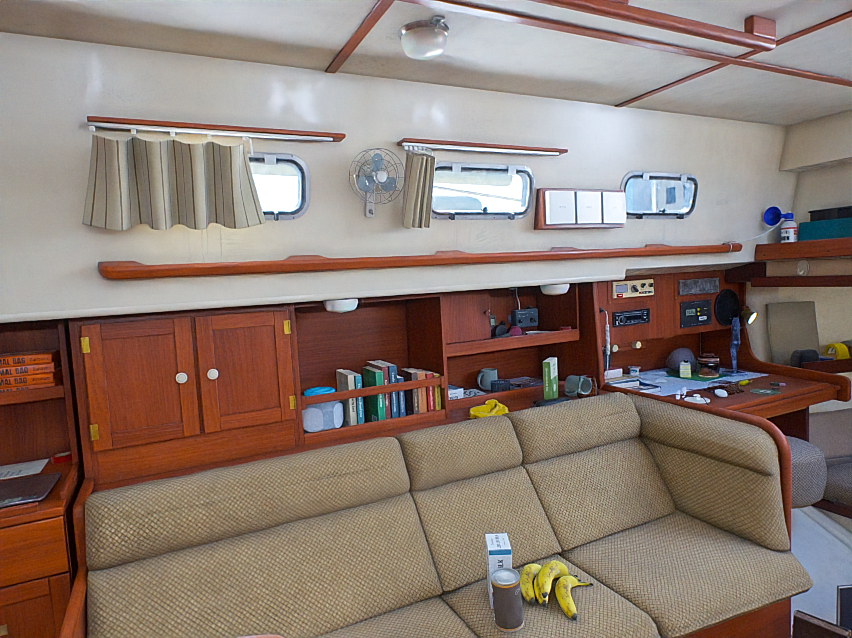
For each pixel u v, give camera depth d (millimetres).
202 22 1267
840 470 2422
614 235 2269
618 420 2101
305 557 1495
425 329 2257
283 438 1871
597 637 1367
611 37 1456
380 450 1706
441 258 1862
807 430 2475
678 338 3210
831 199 2602
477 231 1967
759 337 2985
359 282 1810
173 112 1453
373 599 1482
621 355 3011
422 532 1659
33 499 1384
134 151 1387
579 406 2082
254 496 1508
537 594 1492
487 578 1561
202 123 1490
